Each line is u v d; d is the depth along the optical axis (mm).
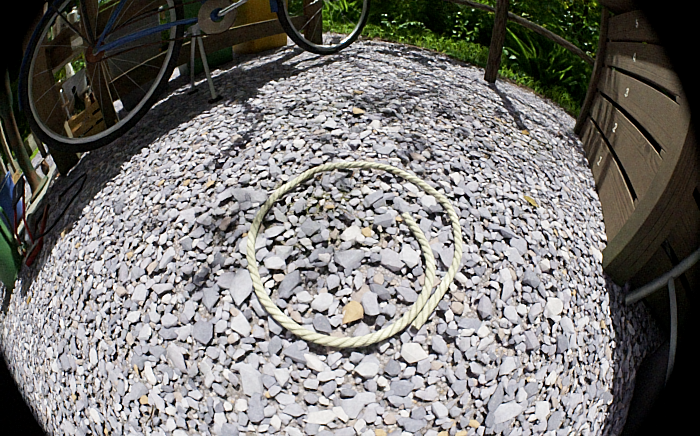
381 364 235
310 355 234
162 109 742
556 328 230
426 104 648
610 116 368
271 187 410
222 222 351
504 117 663
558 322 235
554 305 243
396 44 1485
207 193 403
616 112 320
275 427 177
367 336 236
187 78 1131
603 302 221
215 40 926
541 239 333
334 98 664
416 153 469
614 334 170
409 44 1517
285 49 1326
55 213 370
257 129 543
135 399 153
